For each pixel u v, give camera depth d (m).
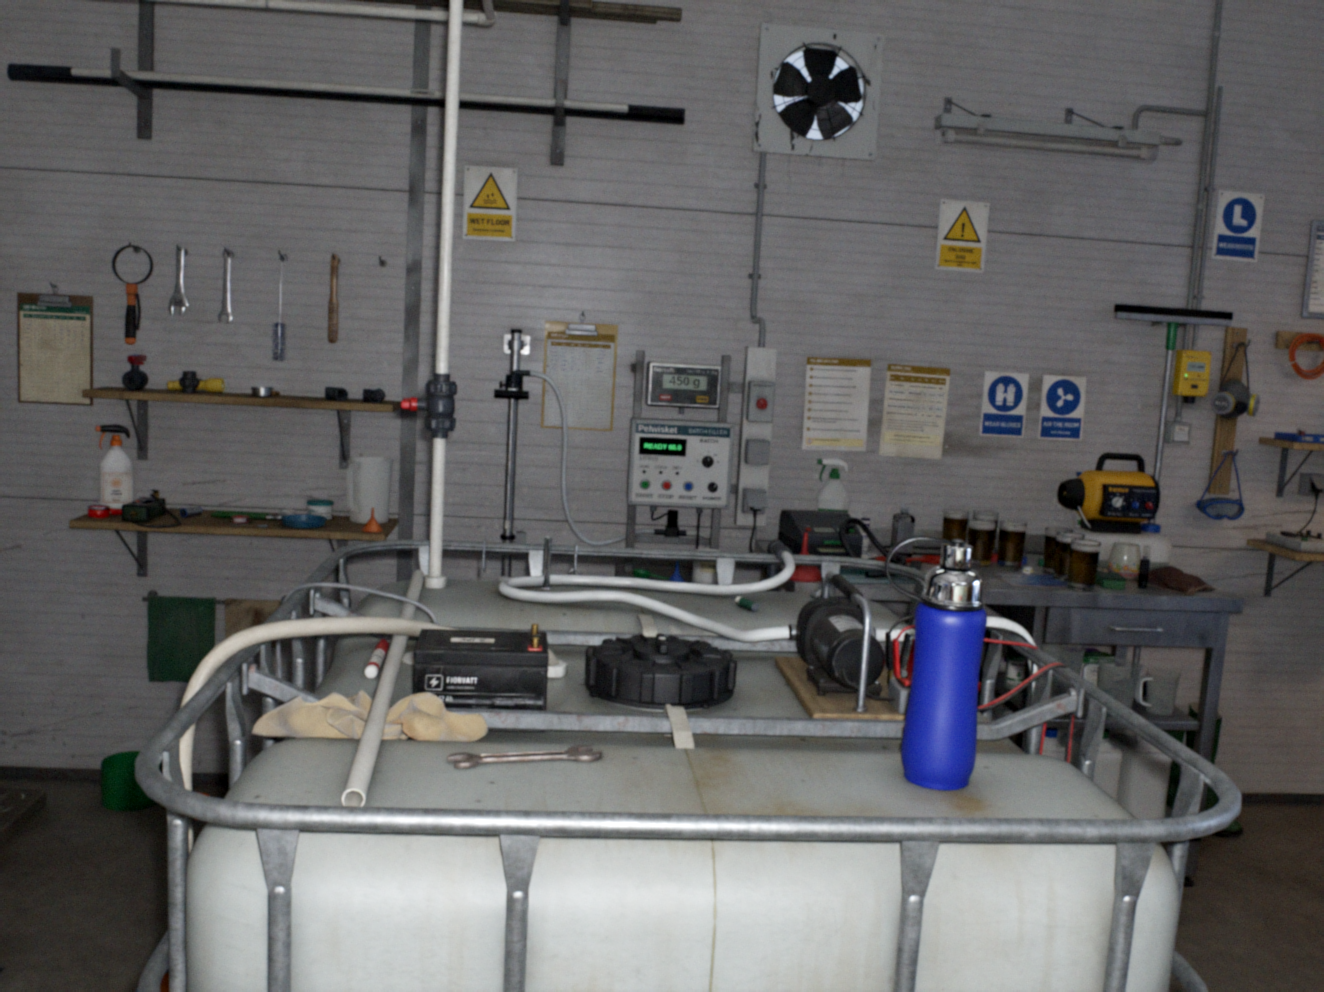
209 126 3.584
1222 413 3.917
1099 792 1.199
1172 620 3.366
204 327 3.660
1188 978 1.145
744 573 3.920
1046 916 1.033
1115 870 1.022
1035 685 1.523
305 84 3.443
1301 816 4.101
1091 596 3.321
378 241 3.675
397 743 1.215
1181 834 0.993
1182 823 0.996
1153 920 1.055
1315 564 4.105
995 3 3.750
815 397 3.862
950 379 3.898
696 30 3.678
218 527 3.450
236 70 3.569
